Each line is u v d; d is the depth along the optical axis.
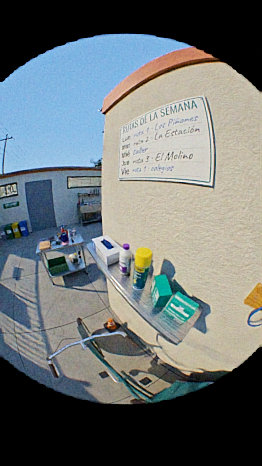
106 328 0.995
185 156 0.282
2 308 0.575
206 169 0.240
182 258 0.367
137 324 0.773
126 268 0.487
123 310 0.969
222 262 0.238
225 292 0.215
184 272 0.362
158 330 0.237
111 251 0.589
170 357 0.404
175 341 0.178
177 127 0.266
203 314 0.273
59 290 1.500
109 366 0.351
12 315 0.606
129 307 0.824
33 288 1.337
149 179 0.427
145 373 0.330
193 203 0.307
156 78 0.211
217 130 0.172
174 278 0.404
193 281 0.328
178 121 0.253
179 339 0.168
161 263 0.458
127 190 0.572
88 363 0.435
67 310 1.168
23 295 1.093
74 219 4.675
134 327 0.850
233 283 0.196
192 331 0.300
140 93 0.321
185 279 0.359
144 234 0.523
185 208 0.334
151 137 0.365
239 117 0.090
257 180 0.125
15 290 1.092
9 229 2.560
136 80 0.271
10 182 2.449
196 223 0.309
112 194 0.706
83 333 0.582
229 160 0.180
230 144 0.159
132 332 0.944
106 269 0.498
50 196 3.727
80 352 0.570
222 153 0.190
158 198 0.421
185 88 0.163
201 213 0.290
